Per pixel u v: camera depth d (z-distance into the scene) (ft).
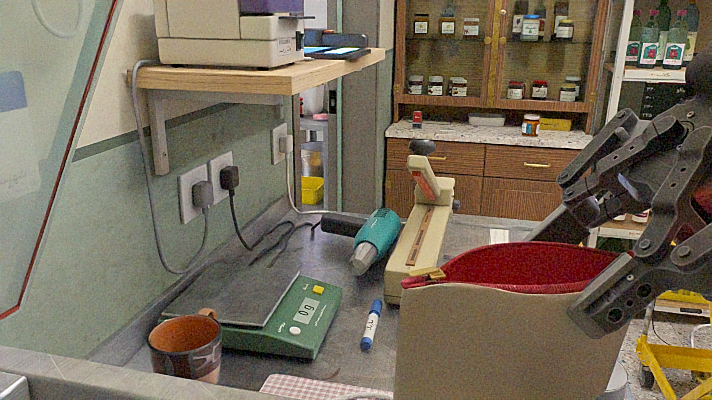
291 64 2.753
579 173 1.041
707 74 0.838
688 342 8.065
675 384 7.147
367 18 7.264
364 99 7.603
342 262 3.642
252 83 2.331
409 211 8.668
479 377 0.901
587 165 1.041
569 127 8.408
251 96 2.492
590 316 0.792
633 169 0.923
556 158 7.886
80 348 2.339
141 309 2.740
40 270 2.089
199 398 1.121
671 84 8.436
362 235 3.542
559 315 0.823
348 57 3.025
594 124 8.770
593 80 7.911
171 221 2.933
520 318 0.827
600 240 9.404
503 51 8.089
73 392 1.169
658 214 0.799
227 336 2.631
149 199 2.627
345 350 2.698
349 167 7.959
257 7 2.348
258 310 2.716
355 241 3.559
